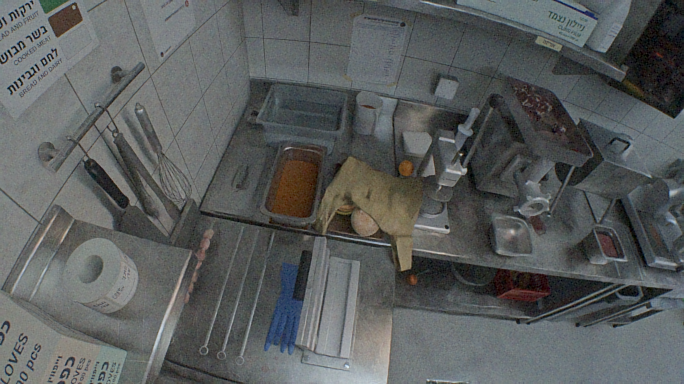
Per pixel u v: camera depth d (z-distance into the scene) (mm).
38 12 274
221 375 672
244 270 796
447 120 1182
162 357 326
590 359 1279
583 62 588
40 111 332
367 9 909
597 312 1269
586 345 1339
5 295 209
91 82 419
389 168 1072
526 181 759
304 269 597
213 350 710
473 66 967
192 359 693
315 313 681
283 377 672
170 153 741
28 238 344
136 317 329
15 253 321
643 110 772
